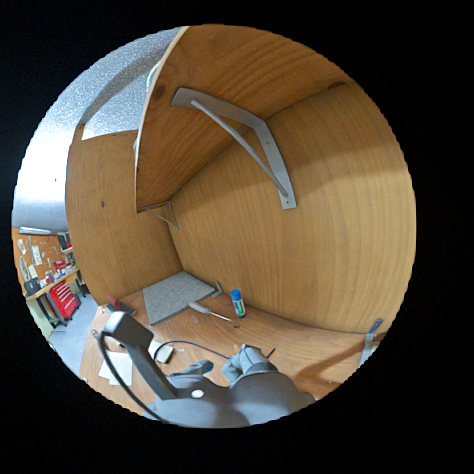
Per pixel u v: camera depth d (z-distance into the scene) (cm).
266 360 5.1
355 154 6.6
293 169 14.7
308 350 11.0
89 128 45.4
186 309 37.5
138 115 66.1
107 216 54.5
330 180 10.9
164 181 31.7
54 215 107.8
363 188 7.2
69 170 36.3
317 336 12.8
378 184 5.0
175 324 30.4
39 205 53.6
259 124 15.1
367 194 6.9
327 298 13.7
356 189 8.1
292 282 19.7
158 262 70.3
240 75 5.7
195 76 5.5
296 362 9.8
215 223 34.5
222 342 21.3
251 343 18.9
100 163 50.3
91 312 126.7
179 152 19.7
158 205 60.9
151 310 37.4
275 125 13.8
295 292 19.4
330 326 12.3
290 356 11.8
